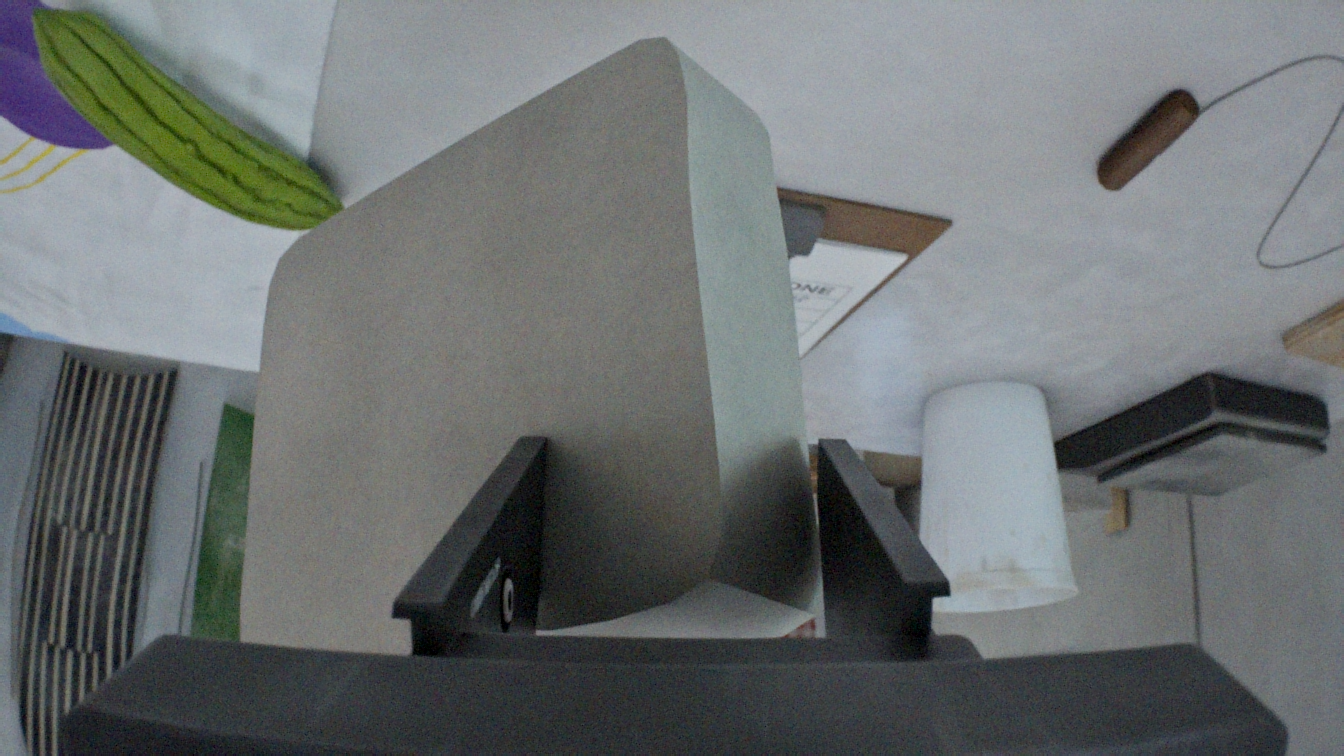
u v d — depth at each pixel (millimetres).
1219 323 602
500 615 129
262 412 232
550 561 166
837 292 570
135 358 1611
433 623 97
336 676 83
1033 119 416
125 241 533
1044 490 679
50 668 1359
